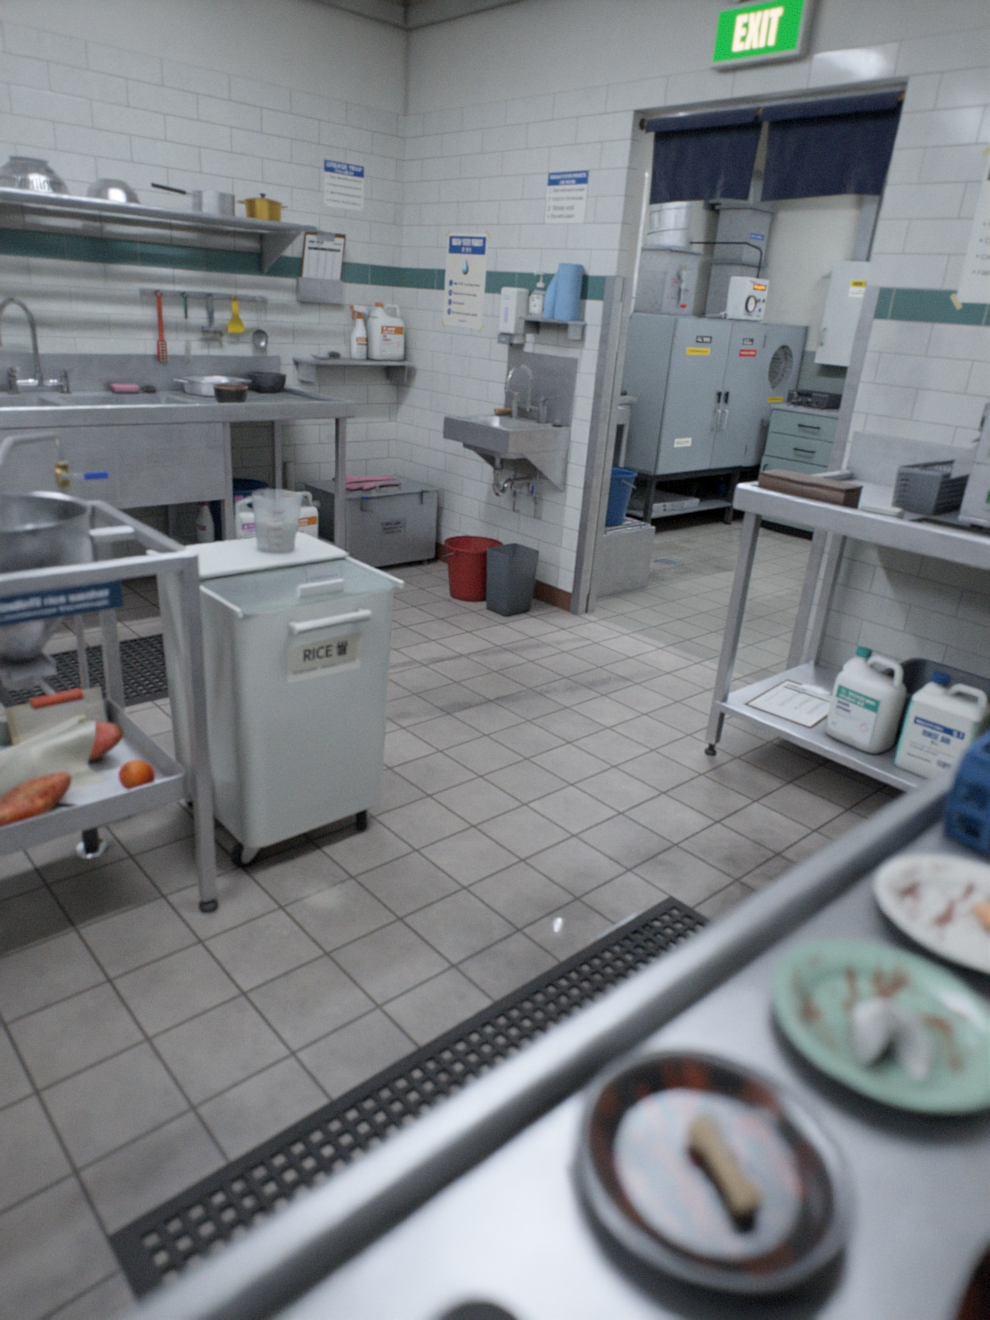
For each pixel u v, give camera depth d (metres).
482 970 1.954
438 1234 0.498
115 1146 1.498
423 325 4.670
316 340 4.522
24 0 3.300
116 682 2.266
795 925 0.776
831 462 3.160
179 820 2.411
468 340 4.437
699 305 6.438
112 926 2.002
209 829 1.996
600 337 3.816
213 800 2.254
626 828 2.531
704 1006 0.677
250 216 3.885
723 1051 0.636
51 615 1.612
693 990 0.678
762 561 5.456
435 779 2.713
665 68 3.340
